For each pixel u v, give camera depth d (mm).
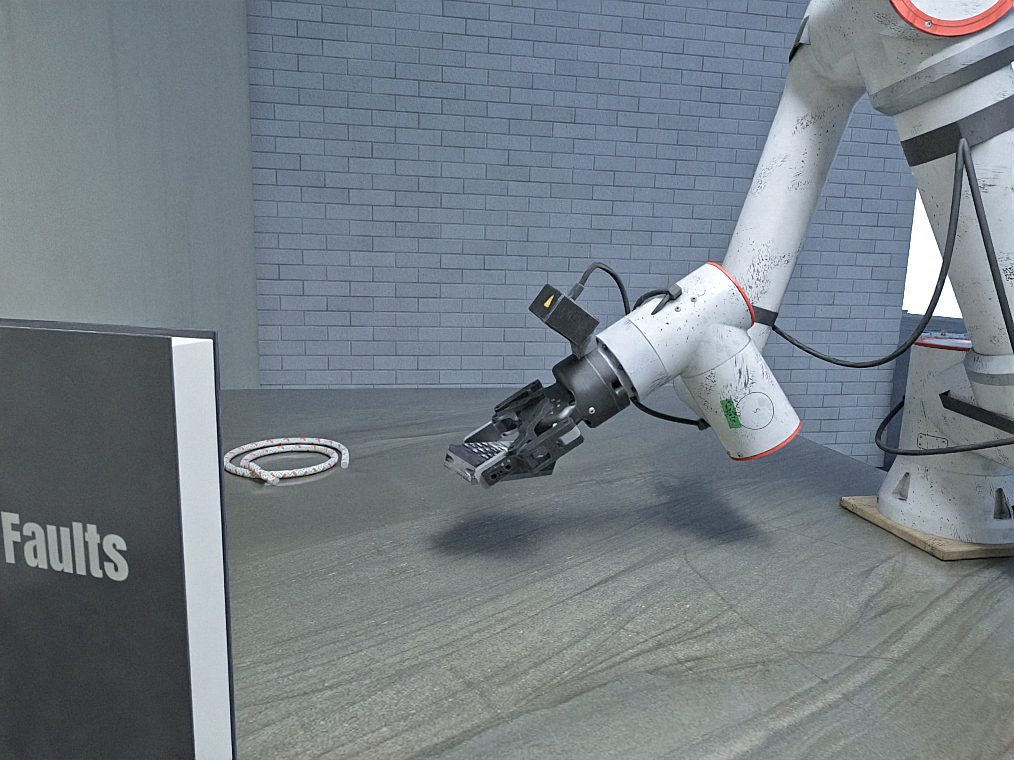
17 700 229
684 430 1229
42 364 204
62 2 1330
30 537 216
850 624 560
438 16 3103
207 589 217
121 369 197
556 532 738
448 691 458
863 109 3547
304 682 463
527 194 3311
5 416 211
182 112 2074
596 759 398
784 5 3380
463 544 700
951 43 521
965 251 579
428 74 3137
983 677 490
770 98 3448
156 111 1849
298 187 3119
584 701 451
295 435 1120
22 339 205
